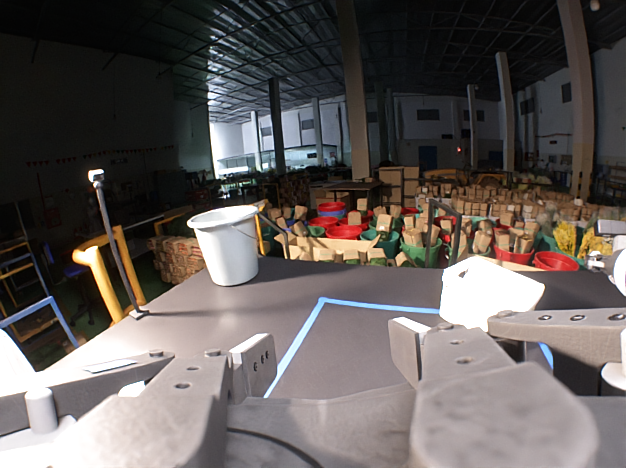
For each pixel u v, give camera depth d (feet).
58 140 16.293
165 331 1.857
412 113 67.623
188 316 2.118
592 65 15.649
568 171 27.881
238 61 37.592
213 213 3.077
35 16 7.798
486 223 7.318
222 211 3.149
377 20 26.368
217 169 79.932
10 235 6.214
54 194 16.778
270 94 42.204
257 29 28.267
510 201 9.316
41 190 15.118
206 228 2.412
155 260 7.511
